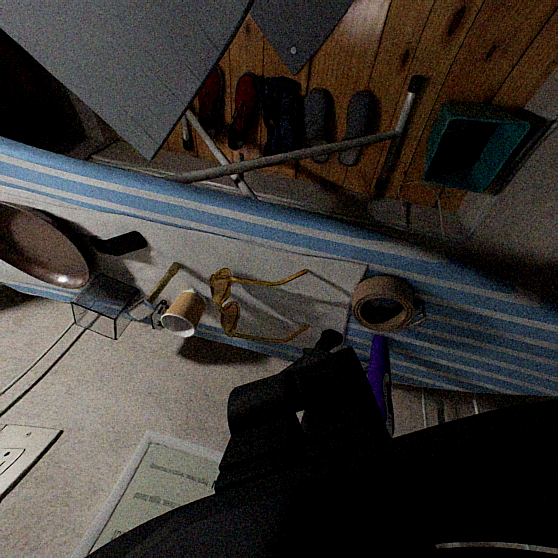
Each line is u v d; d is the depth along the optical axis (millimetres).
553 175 802
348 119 1068
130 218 467
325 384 87
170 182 434
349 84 1042
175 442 578
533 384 512
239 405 92
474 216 1078
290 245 432
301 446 86
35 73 1209
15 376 658
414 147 1127
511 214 906
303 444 88
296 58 1018
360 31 951
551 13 897
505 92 980
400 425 656
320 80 1054
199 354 723
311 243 421
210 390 667
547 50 928
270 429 85
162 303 556
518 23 904
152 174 1248
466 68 958
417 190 1231
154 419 617
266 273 480
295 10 946
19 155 441
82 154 1231
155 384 665
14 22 338
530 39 918
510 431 58
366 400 80
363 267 425
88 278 551
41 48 343
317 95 1045
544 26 907
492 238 971
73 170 435
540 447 57
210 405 646
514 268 830
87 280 556
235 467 77
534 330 434
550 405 61
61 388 644
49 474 554
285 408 88
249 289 516
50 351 696
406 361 552
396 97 1037
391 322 449
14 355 687
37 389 641
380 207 1226
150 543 51
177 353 720
